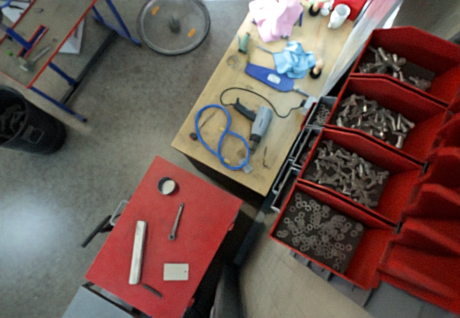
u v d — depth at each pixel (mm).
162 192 1344
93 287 2127
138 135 2311
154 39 2444
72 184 2246
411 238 286
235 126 1433
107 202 2225
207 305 2111
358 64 474
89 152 2287
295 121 1438
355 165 453
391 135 462
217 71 1479
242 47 1465
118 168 2268
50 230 2190
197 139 1422
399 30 440
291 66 1427
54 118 2197
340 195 386
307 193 443
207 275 2144
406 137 471
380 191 447
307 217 442
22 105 2062
